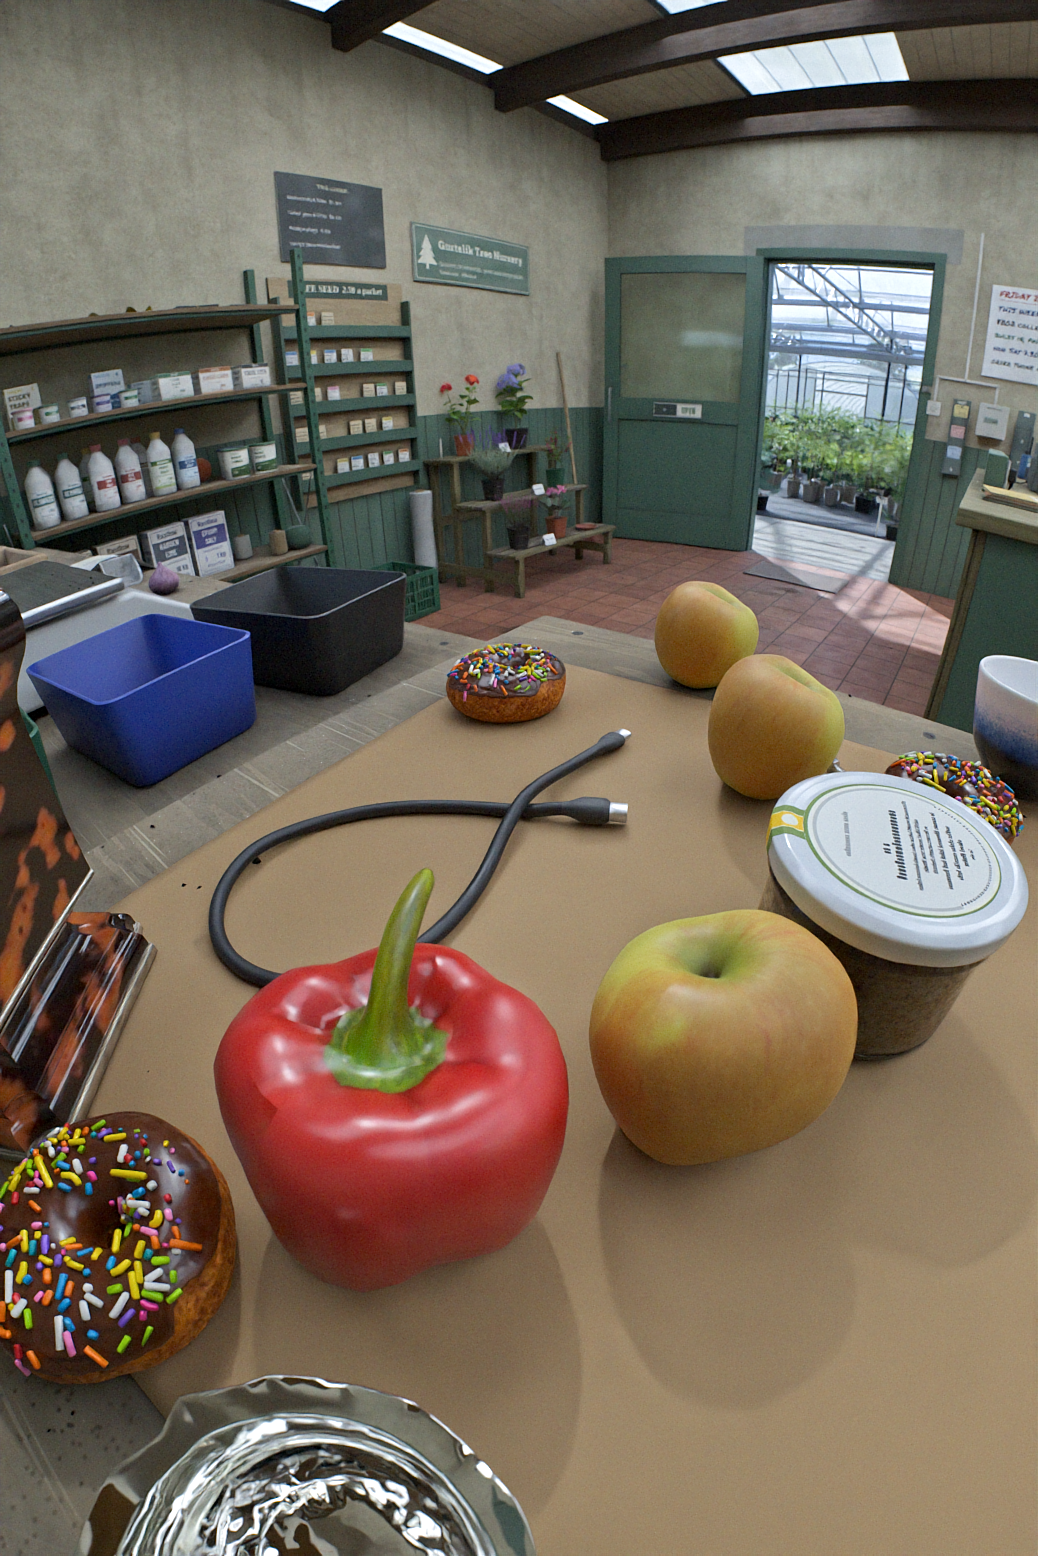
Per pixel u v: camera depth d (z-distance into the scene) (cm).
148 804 38.9
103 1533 5.3
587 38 204.3
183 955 23.0
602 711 38.9
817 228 290.8
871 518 606.6
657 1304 13.1
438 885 26.4
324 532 254.8
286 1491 8.0
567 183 317.0
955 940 14.4
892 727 37.1
